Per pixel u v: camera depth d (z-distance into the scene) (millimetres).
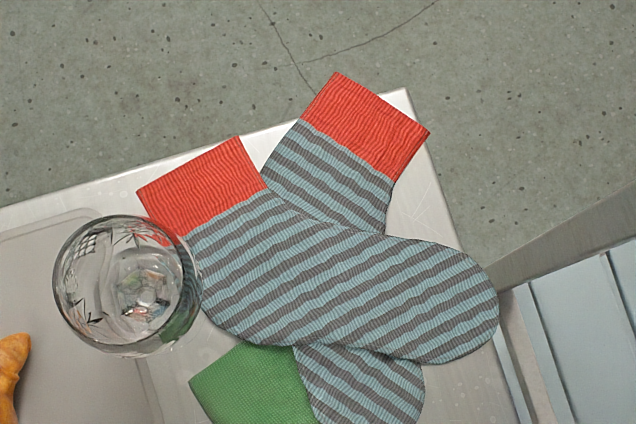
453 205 1477
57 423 583
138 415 585
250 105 1498
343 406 571
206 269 591
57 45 1511
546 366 1245
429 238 603
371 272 590
